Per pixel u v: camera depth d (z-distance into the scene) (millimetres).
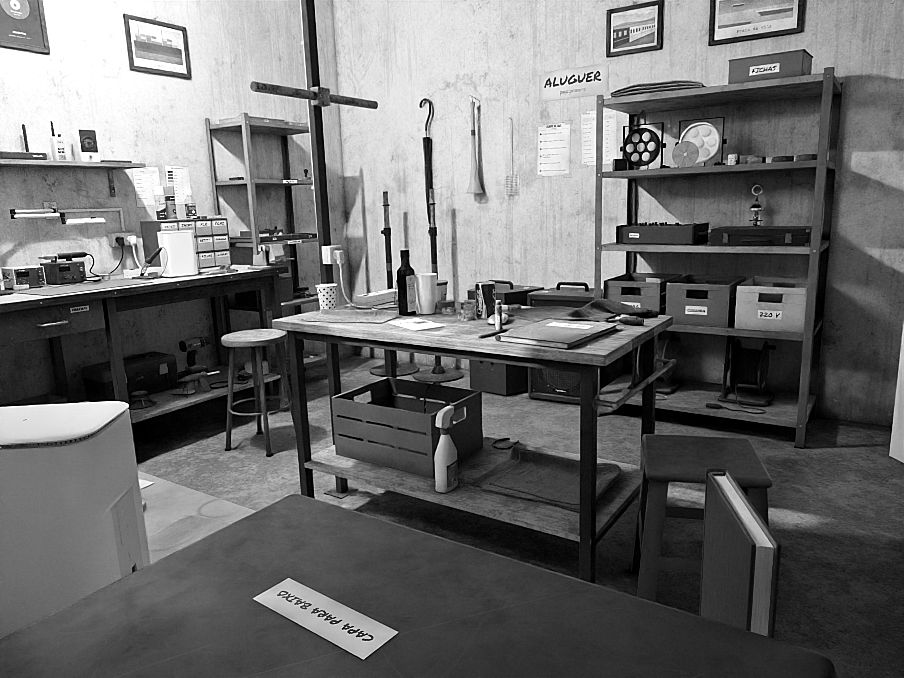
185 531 830
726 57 3315
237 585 396
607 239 3831
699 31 3361
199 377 3368
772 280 3303
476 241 4322
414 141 4444
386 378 2623
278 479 2826
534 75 3890
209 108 3868
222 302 4059
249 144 3704
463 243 4380
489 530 2330
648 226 3280
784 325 2953
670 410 3564
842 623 1770
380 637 343
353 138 4728
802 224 3267
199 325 3938
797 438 2979
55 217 3209
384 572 405
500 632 345
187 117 3755
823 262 3228
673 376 3767
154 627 358
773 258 3367
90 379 3246
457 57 4148
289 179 4211
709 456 1767
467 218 4327
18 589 560
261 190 4233
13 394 3127
